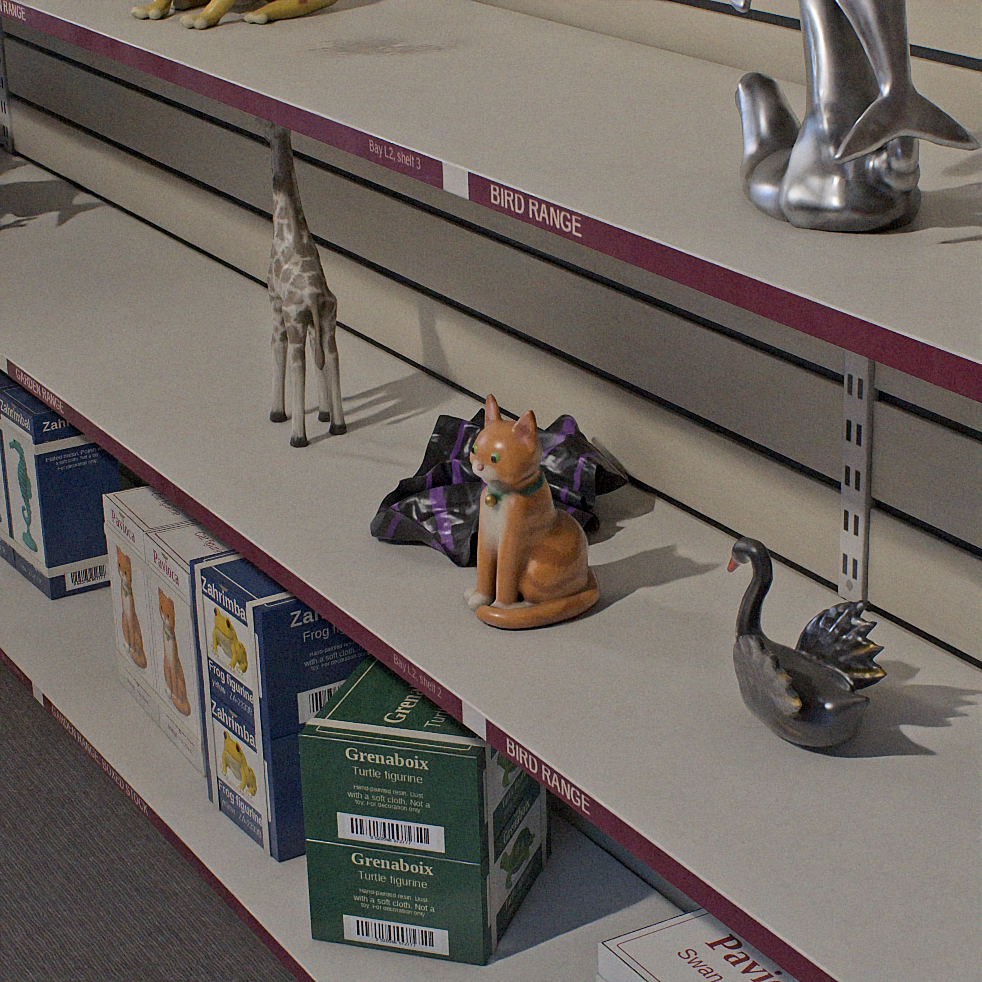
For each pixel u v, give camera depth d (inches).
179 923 108.39
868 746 55.54
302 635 76.18
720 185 50.63
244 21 71.97
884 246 45.62
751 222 47.61
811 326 42.63
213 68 65.02
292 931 74.33
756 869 50.37
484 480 61.82
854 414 61.65
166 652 85.39
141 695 89.46
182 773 84.58
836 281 43.42
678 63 63.76
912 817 52.28
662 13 65.90
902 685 58.56
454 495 68.38
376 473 73.78
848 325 41.66
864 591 63.06
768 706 55.29
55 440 97.47
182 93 97.82
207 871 78.39
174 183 100.66
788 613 62.86
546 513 62.33
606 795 53.66
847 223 46.34
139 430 78.25
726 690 58.58
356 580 65.80
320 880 72.90
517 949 72.97
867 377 60.86
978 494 58.17
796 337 63.50
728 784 53.98
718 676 59.35
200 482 73.47
